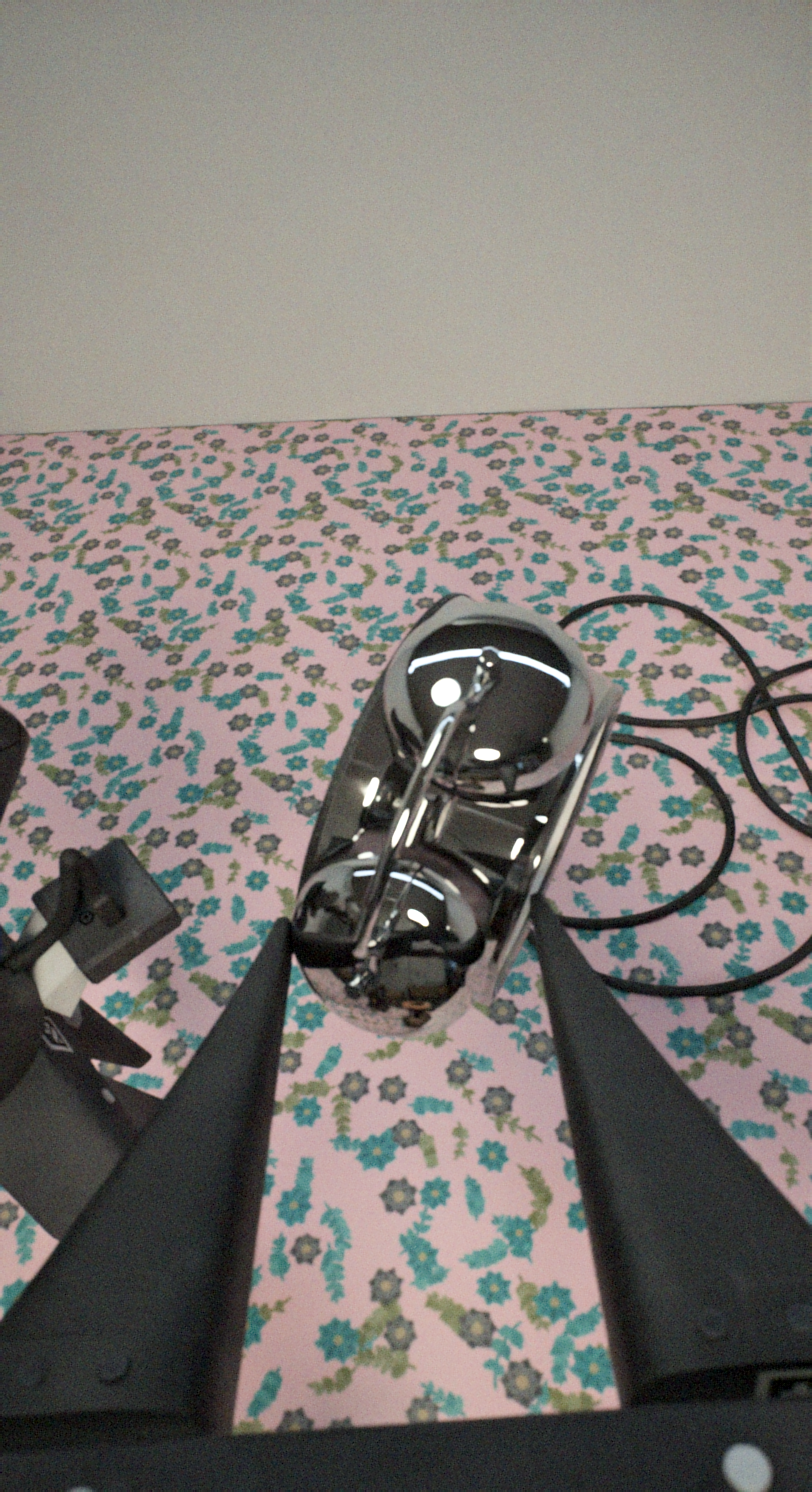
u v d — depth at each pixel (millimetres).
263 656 742
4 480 949
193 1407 148
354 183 784
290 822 637
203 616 781
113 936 335
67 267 865
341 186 787
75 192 816
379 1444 133
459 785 238
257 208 808
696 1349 144
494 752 233
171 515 876
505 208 784
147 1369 151
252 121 759
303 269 841
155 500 895
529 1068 514
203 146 777
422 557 795
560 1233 461
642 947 551
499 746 233
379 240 815
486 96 727
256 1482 130
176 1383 150
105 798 670
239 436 948
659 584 741
